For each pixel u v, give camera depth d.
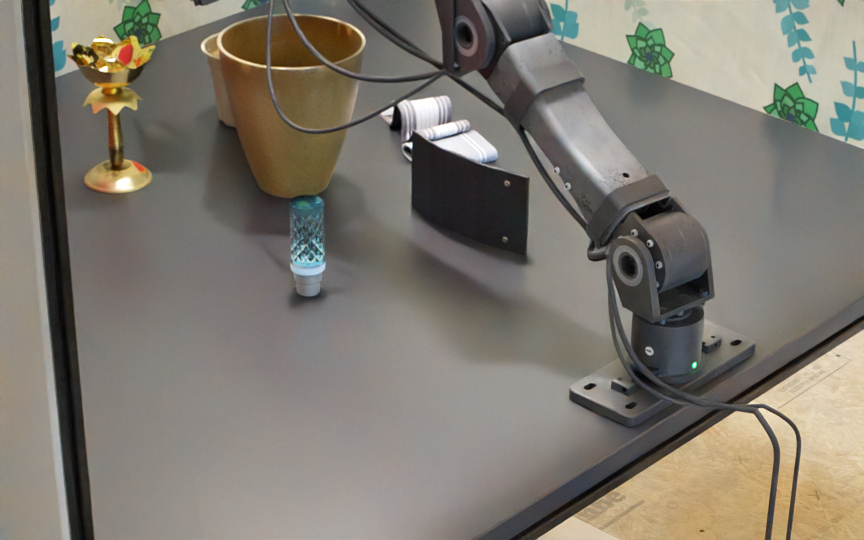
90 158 2.294
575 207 2.255
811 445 3.590
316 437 1.860
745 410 1.910
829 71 2.407
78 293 2.047
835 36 2.383
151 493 1.775
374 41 2.603
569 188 1.938
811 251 2.203
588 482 1.853
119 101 2.190
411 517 1.768
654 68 2.564
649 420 1.913
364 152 2.339
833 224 2.257
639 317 1.930
